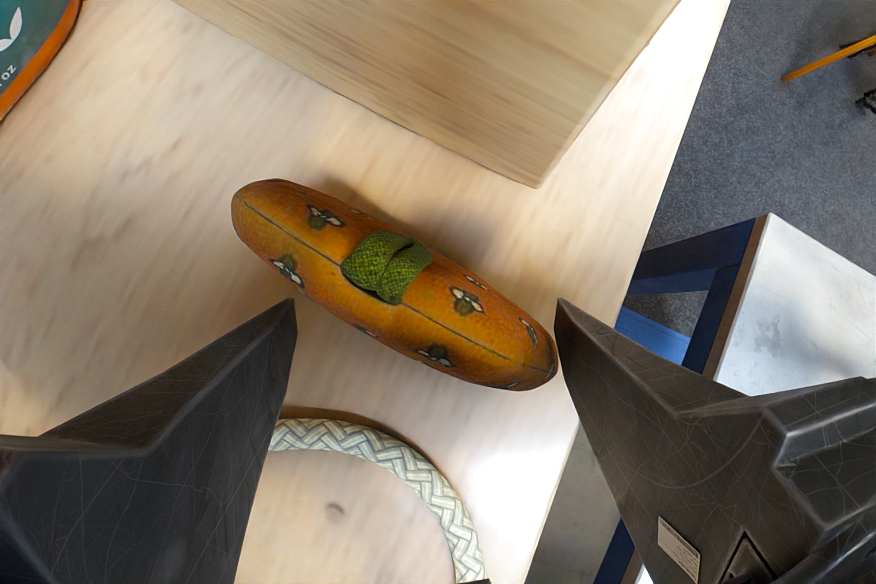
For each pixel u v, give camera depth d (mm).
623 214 209
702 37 264
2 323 80
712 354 248
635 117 227
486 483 150
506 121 129
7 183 92
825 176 1476
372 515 128
